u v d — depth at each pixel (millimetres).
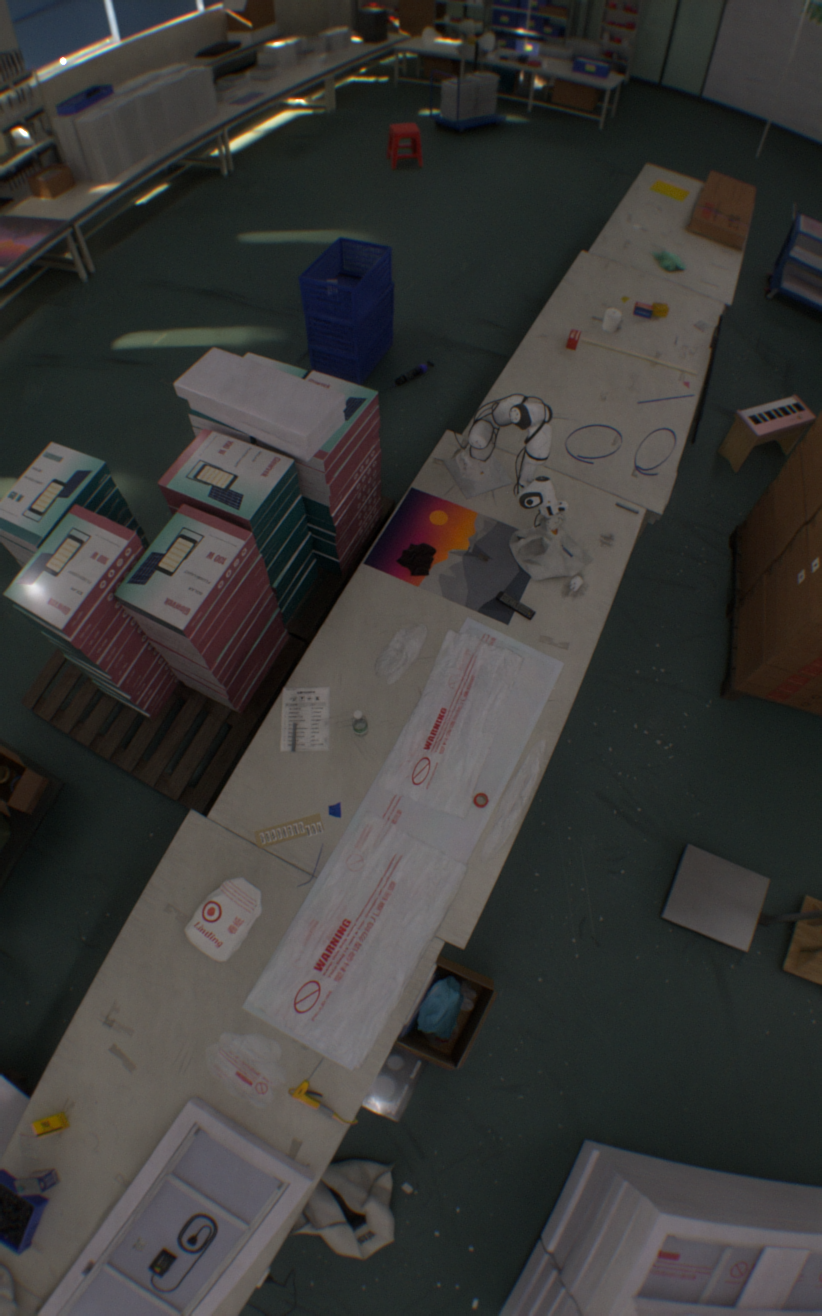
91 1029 2198
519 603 2997
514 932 3067
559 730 2765
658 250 4439
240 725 3375
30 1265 1702
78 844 3205
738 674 3453
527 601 3029
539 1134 2633
